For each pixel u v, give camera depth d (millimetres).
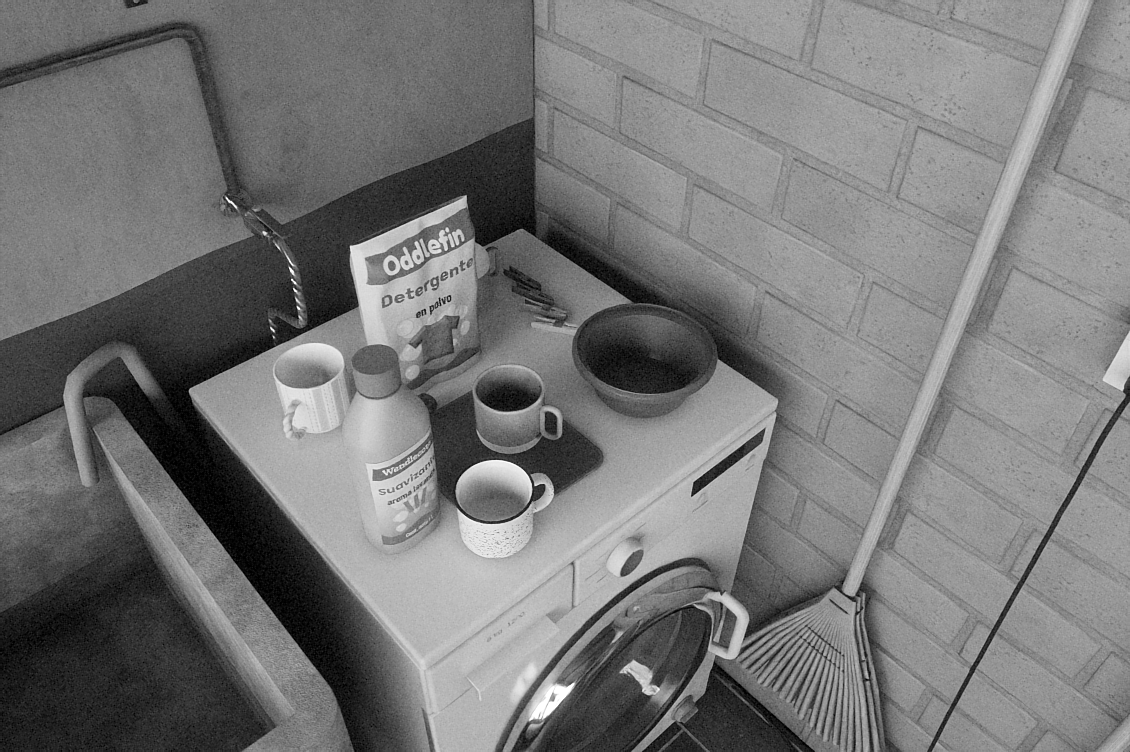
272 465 1141
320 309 1398
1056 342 979
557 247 1618
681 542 1284
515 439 1135
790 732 1814
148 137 1072
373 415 912
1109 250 891
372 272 1079
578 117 1416
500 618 1019
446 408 1217
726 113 1183
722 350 1409
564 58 1373
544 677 1225
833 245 1152
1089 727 1192
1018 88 886
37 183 1011
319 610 1249
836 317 1202
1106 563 1059
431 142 1375
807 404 1322
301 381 1206
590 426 1204
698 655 1484
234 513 1416
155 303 1195
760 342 1335
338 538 1062
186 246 1183
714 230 1300
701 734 1777
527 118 1487
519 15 1362
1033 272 966
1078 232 906
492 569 1036
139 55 1015
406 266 1097
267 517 1221
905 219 1054
